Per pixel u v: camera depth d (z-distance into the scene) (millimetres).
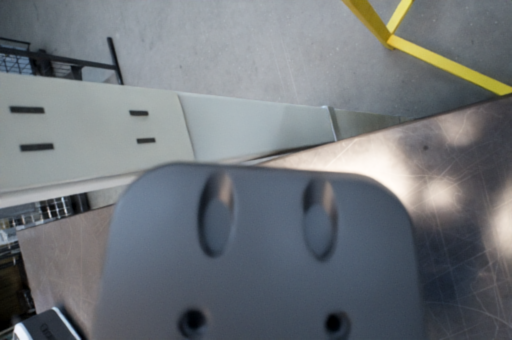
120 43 1836
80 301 403
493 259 150
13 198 91
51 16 2222
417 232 167
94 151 108
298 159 200
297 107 266
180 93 154
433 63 872
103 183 117
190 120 155
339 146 184
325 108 326
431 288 167
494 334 154
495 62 898
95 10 1924
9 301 2902
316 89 1210
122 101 122
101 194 2192
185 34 1544
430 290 167
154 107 134
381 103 1086
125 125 121
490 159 145
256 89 1361
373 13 728
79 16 2029
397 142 166
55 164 97
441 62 861
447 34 952
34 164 92
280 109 239
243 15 1344
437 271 164
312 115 290
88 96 111
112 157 113
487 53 905
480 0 897
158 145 131
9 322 2797
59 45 2218
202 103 165
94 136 109
